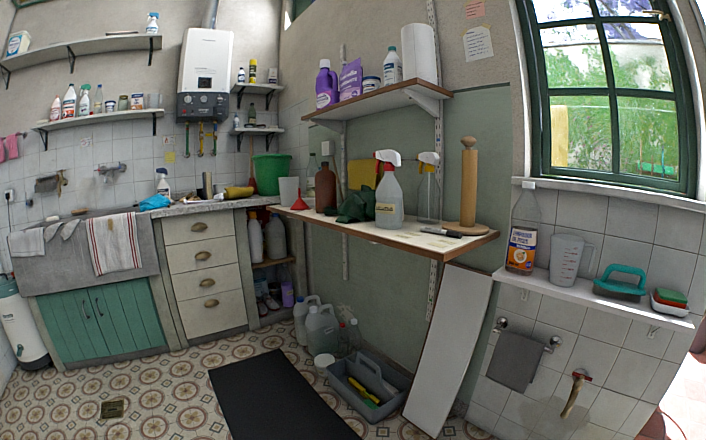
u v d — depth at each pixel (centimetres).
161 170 142.0
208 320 143.6
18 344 60.6
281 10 176.7
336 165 141.7
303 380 121.0
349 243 141.8
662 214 34.9
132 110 118.9
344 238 142.4
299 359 138.7
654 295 34.0
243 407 99.3
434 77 73.2
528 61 63.7
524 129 64.1
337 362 121.8
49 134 92.1
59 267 81.0
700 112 20.5
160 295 125.1
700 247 25.1
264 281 196.0
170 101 145.3
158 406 88.0
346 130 130.6
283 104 186.8
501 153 71.6
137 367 109.9
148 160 144.4
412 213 104.6
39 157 89.9
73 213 110.7
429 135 92.2
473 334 79.8
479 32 66.7
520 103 63.2
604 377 46.9
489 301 81.1
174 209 120.3
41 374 69.7
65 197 108.6
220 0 144.6
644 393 34.2
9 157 68.9
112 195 131.7
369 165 111.4
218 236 142.1
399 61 83.2
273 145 200.2
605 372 46.9
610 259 48.2
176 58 139.5
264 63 181.0
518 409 70.9
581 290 48.7
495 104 69.7
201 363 126.0
